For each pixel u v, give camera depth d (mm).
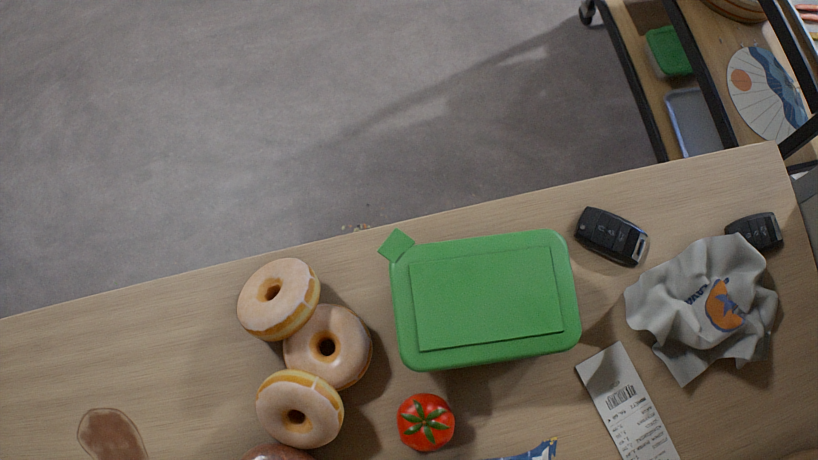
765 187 693
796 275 668
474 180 1640
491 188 1635
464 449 630
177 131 1677
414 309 588
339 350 620
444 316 587
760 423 630
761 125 1150
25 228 1618
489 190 1634
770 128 1149
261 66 1719
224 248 1602
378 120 1679
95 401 639
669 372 646
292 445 604
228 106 1692
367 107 1687
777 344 650
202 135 1673
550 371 648
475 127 1673
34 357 649
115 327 658
